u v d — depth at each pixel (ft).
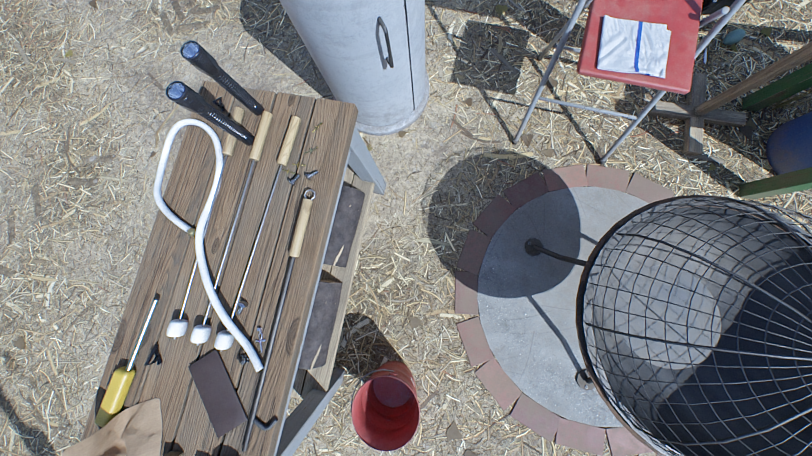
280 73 4.463
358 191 3.232
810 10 4.015
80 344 3.988
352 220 3.194
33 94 4.735
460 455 3.430
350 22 2.254
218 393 1.766
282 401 1.777
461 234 3.857
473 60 4.262
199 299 1.892
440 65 4.288
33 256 4.258
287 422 2.432
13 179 4.498
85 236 4.250
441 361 3.616
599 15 2.630
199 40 4.673
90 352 3.959
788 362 2.232
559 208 3.803
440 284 3.770
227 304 1.875
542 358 3.522
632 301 2.557
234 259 1.922
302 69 4.447
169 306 1.921
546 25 4.269
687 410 2.284
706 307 2.506
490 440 3.433
